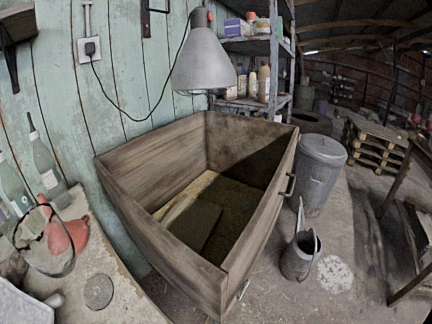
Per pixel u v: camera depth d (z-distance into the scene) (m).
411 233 0.456
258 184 0.883
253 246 0.282
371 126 1.669
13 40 0.117
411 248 0.379
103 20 0.353
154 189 0.737
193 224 0.625
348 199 1.278
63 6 0.214
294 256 0.720
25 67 0.195
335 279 0.685
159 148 0.708
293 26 0.983
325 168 0.931
